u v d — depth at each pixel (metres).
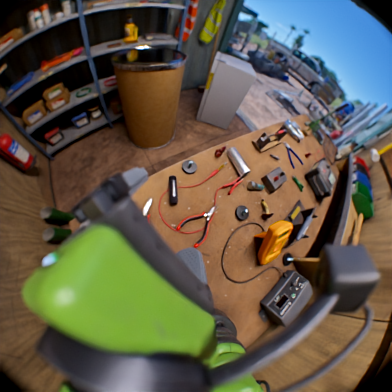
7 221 0.345
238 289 0.306
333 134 1.829
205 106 1.462
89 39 0.586
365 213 0.277
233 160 0.424
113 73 1.084
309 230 0.420
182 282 0.059
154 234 0.060
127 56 0.621
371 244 0.192
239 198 0.399
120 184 0.061
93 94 0.916
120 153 1.331
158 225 0.328
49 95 0.632
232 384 0.064
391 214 0.156
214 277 0.308
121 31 0.690
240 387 0.055
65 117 1.136
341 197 0.555
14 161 0.456
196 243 0.321
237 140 0.484
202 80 1.949
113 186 0.058
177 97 0.994
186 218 0.335
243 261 0.336
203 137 1.617
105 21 0.496
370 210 0.252
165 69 0.648
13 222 0.394
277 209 0.416
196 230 0.343
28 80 0.376
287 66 3.657
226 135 1.716
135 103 0.854
